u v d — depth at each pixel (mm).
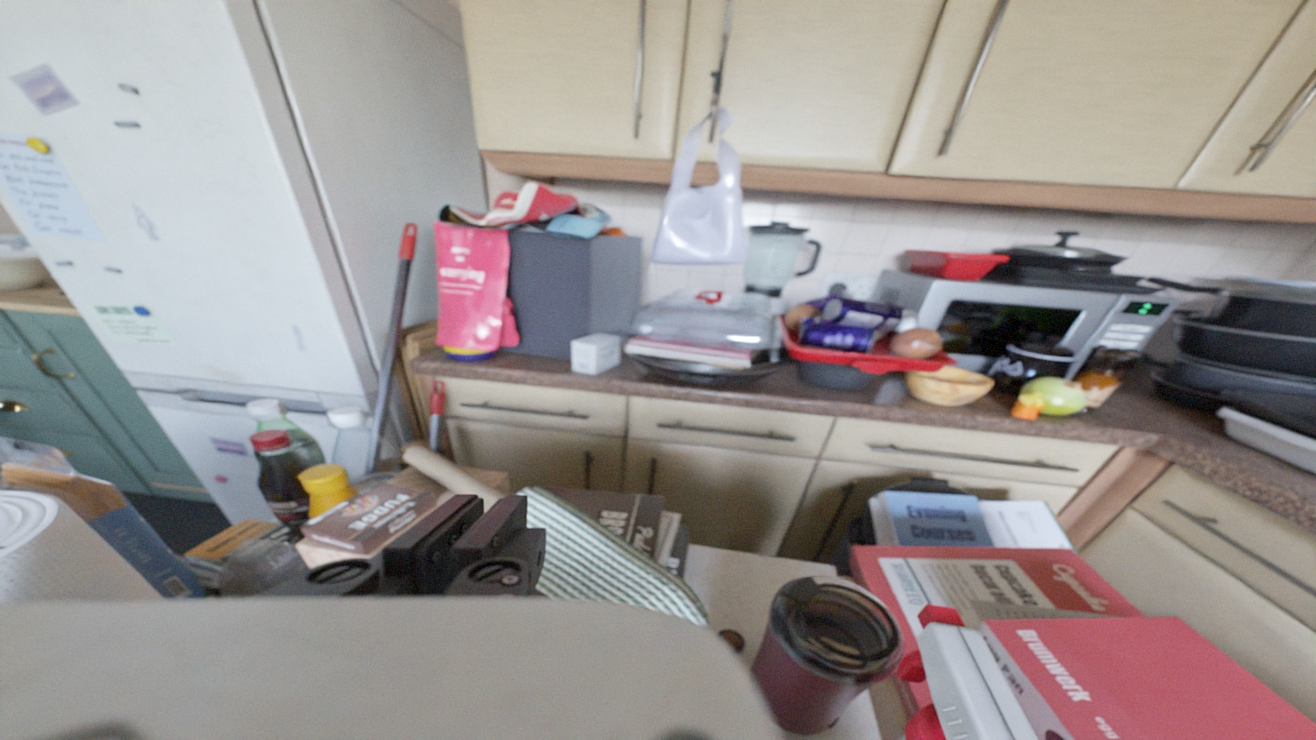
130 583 309
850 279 1192
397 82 808
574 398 856
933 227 1104
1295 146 713
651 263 1244
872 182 826
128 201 692
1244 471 607
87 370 1206
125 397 1249
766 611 490
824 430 829
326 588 71
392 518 400
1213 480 634
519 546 101
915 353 704
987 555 543
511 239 776
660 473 942
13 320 1127
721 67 717
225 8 534
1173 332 888
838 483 896
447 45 919
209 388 907
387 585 81
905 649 436
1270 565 555
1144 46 664
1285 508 553
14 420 1359
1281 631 558
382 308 872
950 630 214
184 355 863
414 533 91
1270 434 644
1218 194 767
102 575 287
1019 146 748
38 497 284
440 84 919
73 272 783
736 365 683
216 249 721
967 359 939
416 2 818
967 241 1112
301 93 641
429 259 984
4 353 1195
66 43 576
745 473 912
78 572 271
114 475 1462
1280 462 643
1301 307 724
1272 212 781
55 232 740
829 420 815
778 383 837
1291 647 546
